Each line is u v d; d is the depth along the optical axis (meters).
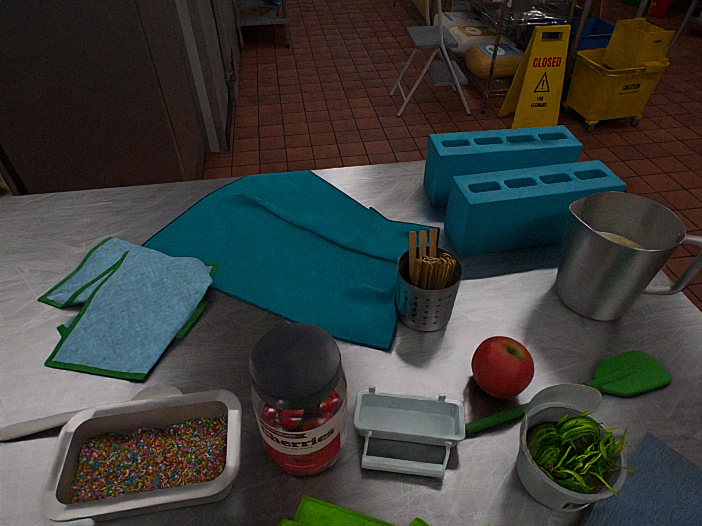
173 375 0.579
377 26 4.515
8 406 0.550
